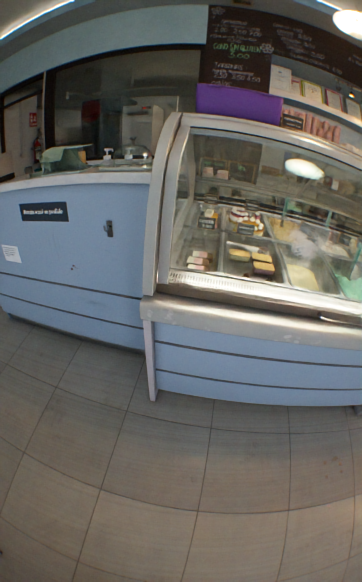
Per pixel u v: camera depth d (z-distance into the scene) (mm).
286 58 1175
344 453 801
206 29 1102
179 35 1196
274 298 666
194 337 772
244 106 552
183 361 873
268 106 533
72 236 864
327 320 598
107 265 926
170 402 1120
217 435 977
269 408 1095
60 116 4883
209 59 1377
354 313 617
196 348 802
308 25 718
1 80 1415
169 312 659
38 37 987
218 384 942
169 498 708
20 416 908
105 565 371
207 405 1115
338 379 802
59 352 1302
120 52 1396
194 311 653
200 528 585
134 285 966
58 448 826
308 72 1319
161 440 946
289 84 1531
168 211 580
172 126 524
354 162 509
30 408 963
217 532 564
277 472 792
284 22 802
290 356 751
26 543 338
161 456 878
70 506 597
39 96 2817
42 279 1062
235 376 881
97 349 1360
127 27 1121
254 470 815
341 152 515
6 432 806
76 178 673
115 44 1294
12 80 1466
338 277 1026
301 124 568
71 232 853
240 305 685
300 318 650
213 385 954
